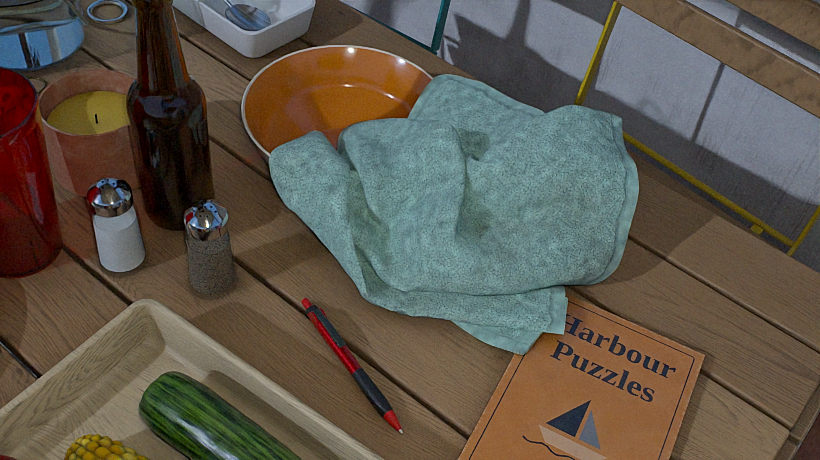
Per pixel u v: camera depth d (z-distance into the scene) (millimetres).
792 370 732
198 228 667
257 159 840
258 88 822
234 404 652
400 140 762
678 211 847
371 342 710
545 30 1801
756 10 1146
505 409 666
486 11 1874
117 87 802
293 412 619
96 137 734
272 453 582
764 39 1512
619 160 732
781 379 725
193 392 607
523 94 1933
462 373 699
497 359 711
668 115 1720
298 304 731
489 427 654
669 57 1649
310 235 781
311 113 866
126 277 731
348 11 1019
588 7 1705
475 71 1988
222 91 902
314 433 617
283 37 947
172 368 668
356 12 1019
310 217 730
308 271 753
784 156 1606
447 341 718
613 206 731
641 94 1734
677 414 678
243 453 580
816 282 802
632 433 663
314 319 706
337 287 745
